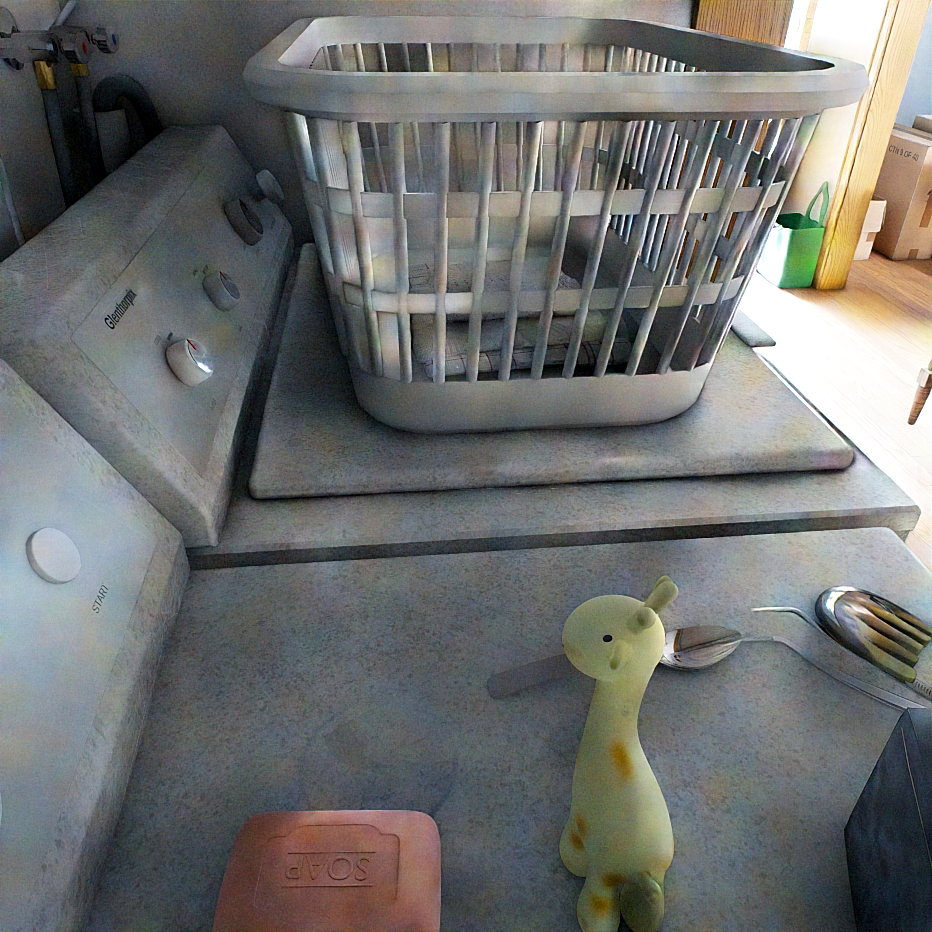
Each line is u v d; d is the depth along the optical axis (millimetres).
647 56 851
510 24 913
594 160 962
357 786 379
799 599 495
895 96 3116
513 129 1054
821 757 396
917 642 438
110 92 897
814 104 456
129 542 442
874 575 515
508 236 1021
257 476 568
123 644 400
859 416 2554
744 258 609
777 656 453
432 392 586
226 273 753
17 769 310
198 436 548
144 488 496
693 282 546
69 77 940
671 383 608
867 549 538
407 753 395
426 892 311
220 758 391
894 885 292
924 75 4267
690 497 589
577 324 558
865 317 3283
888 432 2468
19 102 804
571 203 498
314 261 978
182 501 505
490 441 613
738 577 512
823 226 3499
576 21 918
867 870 322
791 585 506
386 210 490
